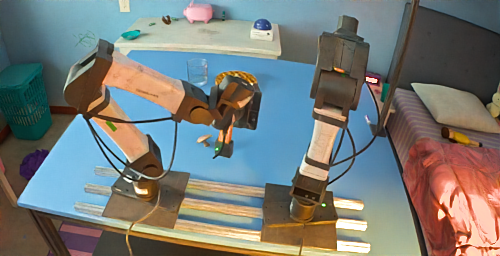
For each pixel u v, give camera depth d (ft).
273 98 4.142
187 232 2.734
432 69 5.622
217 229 2.663
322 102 1.827
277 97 4.159
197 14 5.989
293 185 2.497
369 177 3.085
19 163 7.615
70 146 3.600
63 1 6.616
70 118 8.866
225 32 5.780
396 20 5.392
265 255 2.746
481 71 5.177
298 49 6.481
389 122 6.262
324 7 5.687
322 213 2.654
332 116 1.874
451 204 3.672
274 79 4.505
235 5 6.110
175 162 3.342
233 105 2.329
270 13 6.069
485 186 3.901
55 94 8.626
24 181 7.153
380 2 5.250
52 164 3.398
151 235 2.909
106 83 2.029
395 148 5.906
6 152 7.959
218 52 5.452
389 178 3.061
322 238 2.515
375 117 3.836
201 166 3.287
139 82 2.099
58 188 3.141
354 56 1.672
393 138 6.015
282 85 4.383
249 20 6.279
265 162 3.296
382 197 2.886
